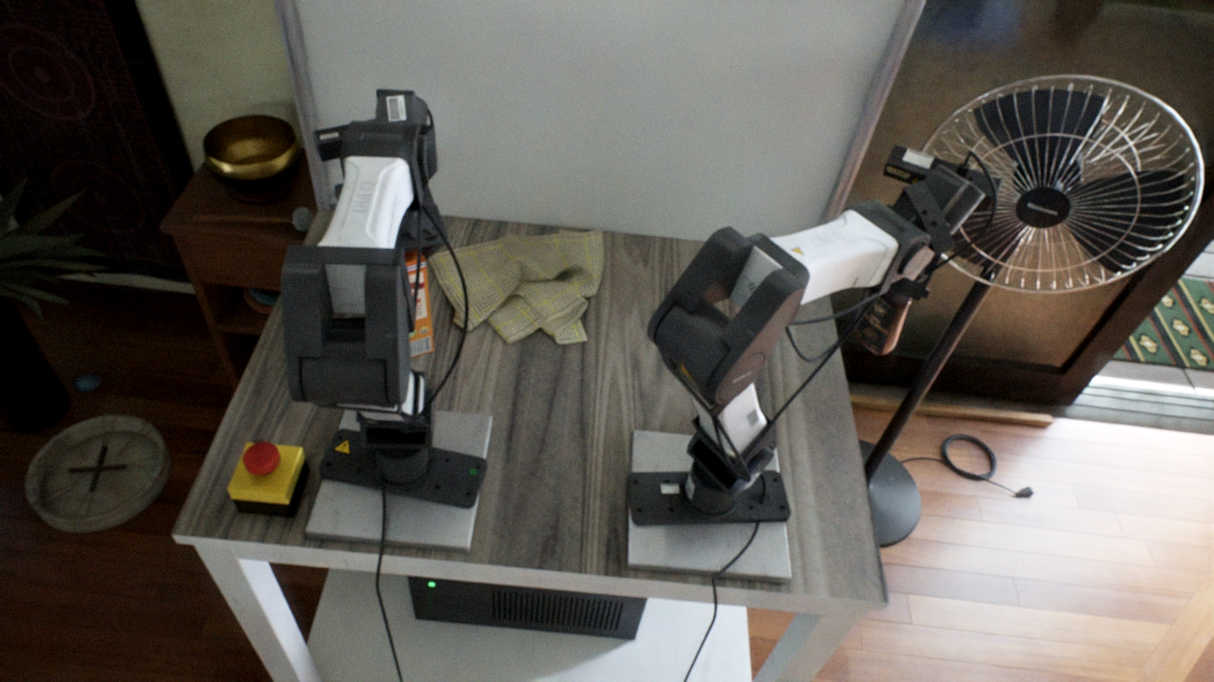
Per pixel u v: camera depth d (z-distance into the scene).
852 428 1.131
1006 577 1.967
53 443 1.960
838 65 1.127
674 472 1.029
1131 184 1.288
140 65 1.730
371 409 0.704
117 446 2.023
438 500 0.981
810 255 0.705
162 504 1.928
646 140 1.237
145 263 2.175
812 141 1.219
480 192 1.331
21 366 1.891
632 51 1.131
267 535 0.957
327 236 0.670
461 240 1.332
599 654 1.530
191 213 1.667
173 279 2.205
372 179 0.730
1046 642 1.863
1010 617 1.898
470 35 1.129
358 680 1.466
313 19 1.127
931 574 1.957
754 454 0.895
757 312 0.656
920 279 0.865
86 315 2.304
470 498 0.981
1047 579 1.972
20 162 1.949
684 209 1.330
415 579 1.419
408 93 0.869
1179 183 1.259
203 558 1.012
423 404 0.919
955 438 2.233
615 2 1.081
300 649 1.305
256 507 0.960
